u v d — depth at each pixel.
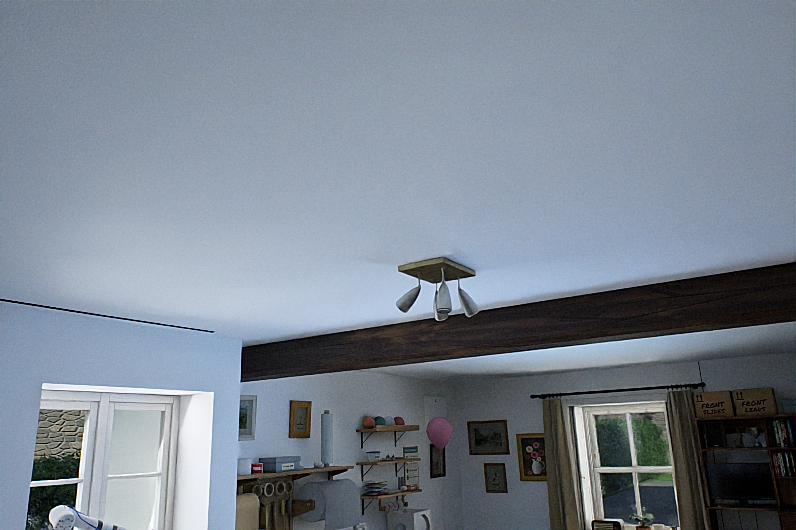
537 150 1.381
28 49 0.968
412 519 5.555
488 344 3.072
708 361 5.892
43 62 1.002
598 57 1.043
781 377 5.532
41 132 1.225
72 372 2.874
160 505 3.469
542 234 1.971
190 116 1.186
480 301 2.933
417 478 6.289
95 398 3.250
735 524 5.487
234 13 0.905
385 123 1.239
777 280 2.430
